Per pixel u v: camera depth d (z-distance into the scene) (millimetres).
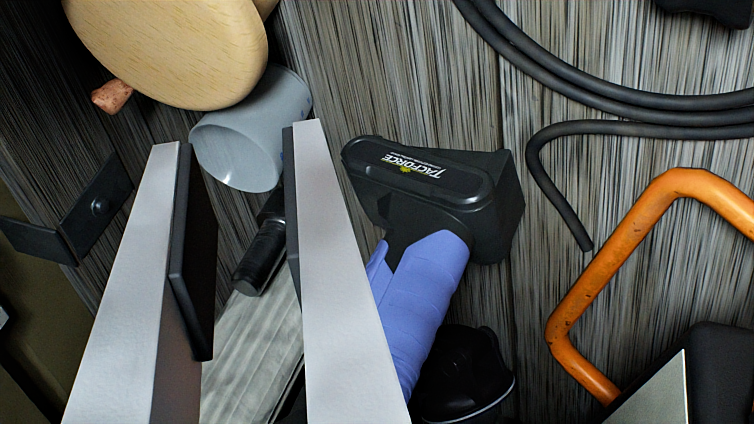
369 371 117
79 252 597
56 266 683
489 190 452
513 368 640
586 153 454
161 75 432
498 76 446
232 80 417
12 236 597
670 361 409
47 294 681
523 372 633
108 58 439
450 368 583
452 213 459
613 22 390
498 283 565
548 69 414
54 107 551
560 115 442
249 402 544
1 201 619
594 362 591
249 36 399
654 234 479
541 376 628
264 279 549
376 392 114
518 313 582
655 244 485
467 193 453
